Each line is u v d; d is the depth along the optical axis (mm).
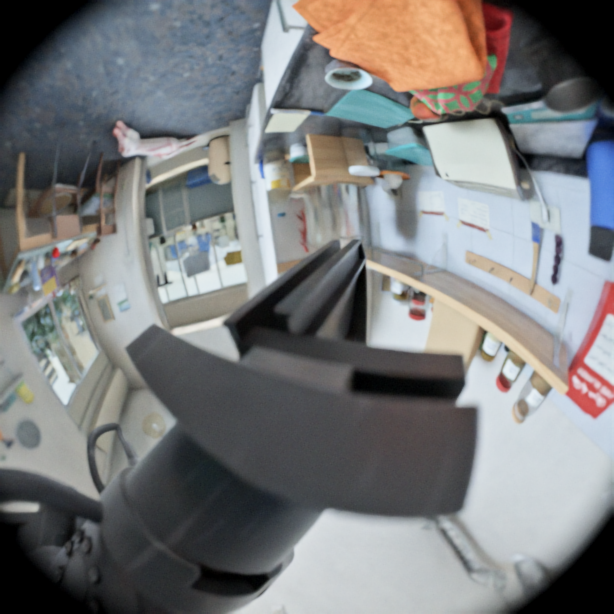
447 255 599
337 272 74
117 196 965
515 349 195
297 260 1027
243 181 1438
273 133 429
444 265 625
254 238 1685
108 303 1344
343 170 552
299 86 166
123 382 1592
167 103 359
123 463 669
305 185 630
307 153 570
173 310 3397
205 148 1428
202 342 1910
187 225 2806
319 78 134
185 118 698
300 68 99
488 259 386
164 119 542
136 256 1351
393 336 1124
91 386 922
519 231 210
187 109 574
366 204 1014
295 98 220
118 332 1516
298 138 500
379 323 1258
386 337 1202
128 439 1023
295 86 166
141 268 1436
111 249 1179
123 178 900
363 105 232
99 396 1019
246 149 1296
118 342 1550
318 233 692
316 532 517
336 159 529
